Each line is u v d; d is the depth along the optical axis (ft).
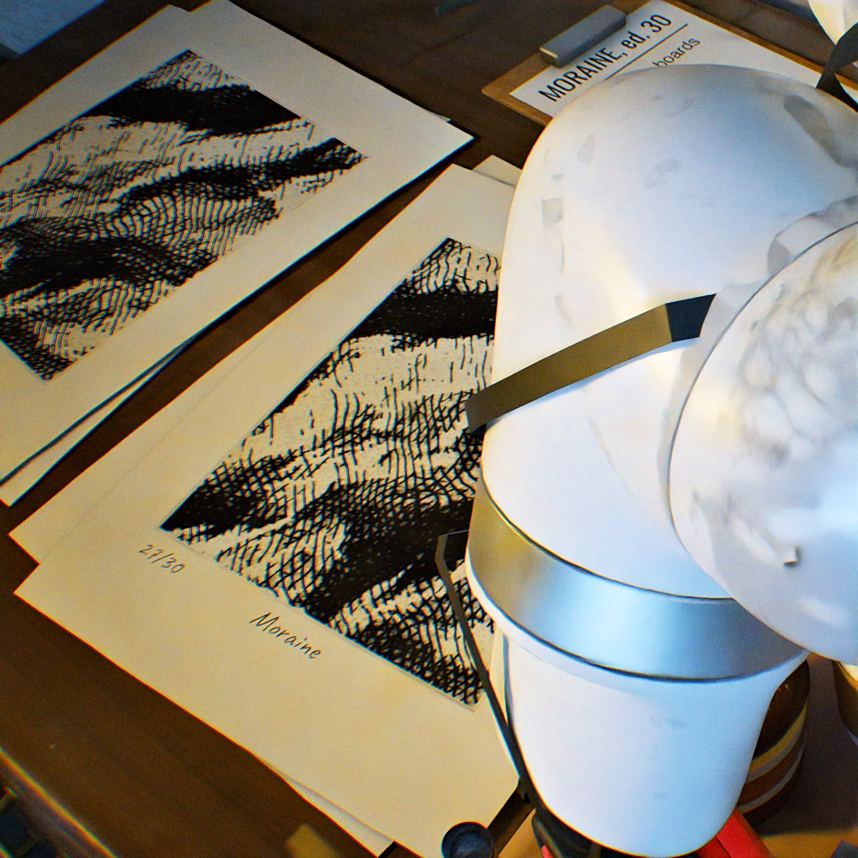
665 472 0.765
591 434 0.824
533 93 3.129
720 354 0.733
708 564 0.773
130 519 2.306
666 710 0.914
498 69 3.209
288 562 2.270
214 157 2.950
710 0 3.430
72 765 2.003
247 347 2.594
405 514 2.349
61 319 2.611
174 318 2.626
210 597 2.214
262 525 2.316
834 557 0.705
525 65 3.201
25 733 2.031
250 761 2.036
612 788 0.956
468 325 2.648
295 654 2.154
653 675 0.889
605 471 0.831
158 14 3.324
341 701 2.104
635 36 3.291
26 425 2.429
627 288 0.777
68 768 1.999
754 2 3.431
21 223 2.790
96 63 3.183
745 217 0.766
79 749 2.022
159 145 2.972
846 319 0.701
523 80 3.162
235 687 2.107
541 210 0.835
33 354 2.546
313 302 2.671
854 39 0.849
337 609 2.215
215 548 2.279
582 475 0.842
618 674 0.889
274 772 2.027
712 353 0.737
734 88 0.836
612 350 0.780
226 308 2.650
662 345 0.749
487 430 0.923
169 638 2.156
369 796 2.001
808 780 2.067
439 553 1.009
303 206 2.854
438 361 2.584
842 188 0.786
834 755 2.096
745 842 1.455
